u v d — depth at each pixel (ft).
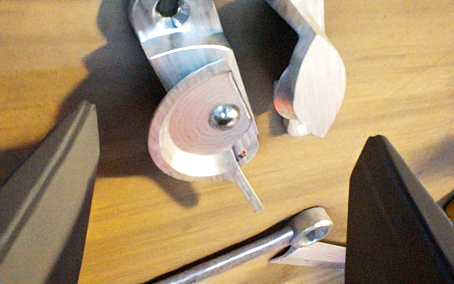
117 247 0.432
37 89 0.244
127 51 0.249
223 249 0.556
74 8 0.215
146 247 0.459
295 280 0.844
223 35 0.250
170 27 0.234
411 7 0.324
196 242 0.503
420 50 0.376
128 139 0.310
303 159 0.448
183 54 0.236
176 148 0.290
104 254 0.432
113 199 0.362
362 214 0.225
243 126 0.303
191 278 0.534
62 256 0.195
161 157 0.277
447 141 0.582
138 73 0.265
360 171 0.235
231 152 0.320
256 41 0.285
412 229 0.176
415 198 0.185
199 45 0.236
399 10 0.321
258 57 0.298
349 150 0.477
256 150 0.372
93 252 0.420
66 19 0.218
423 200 0.185
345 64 0.347
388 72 0.383
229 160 0.320
